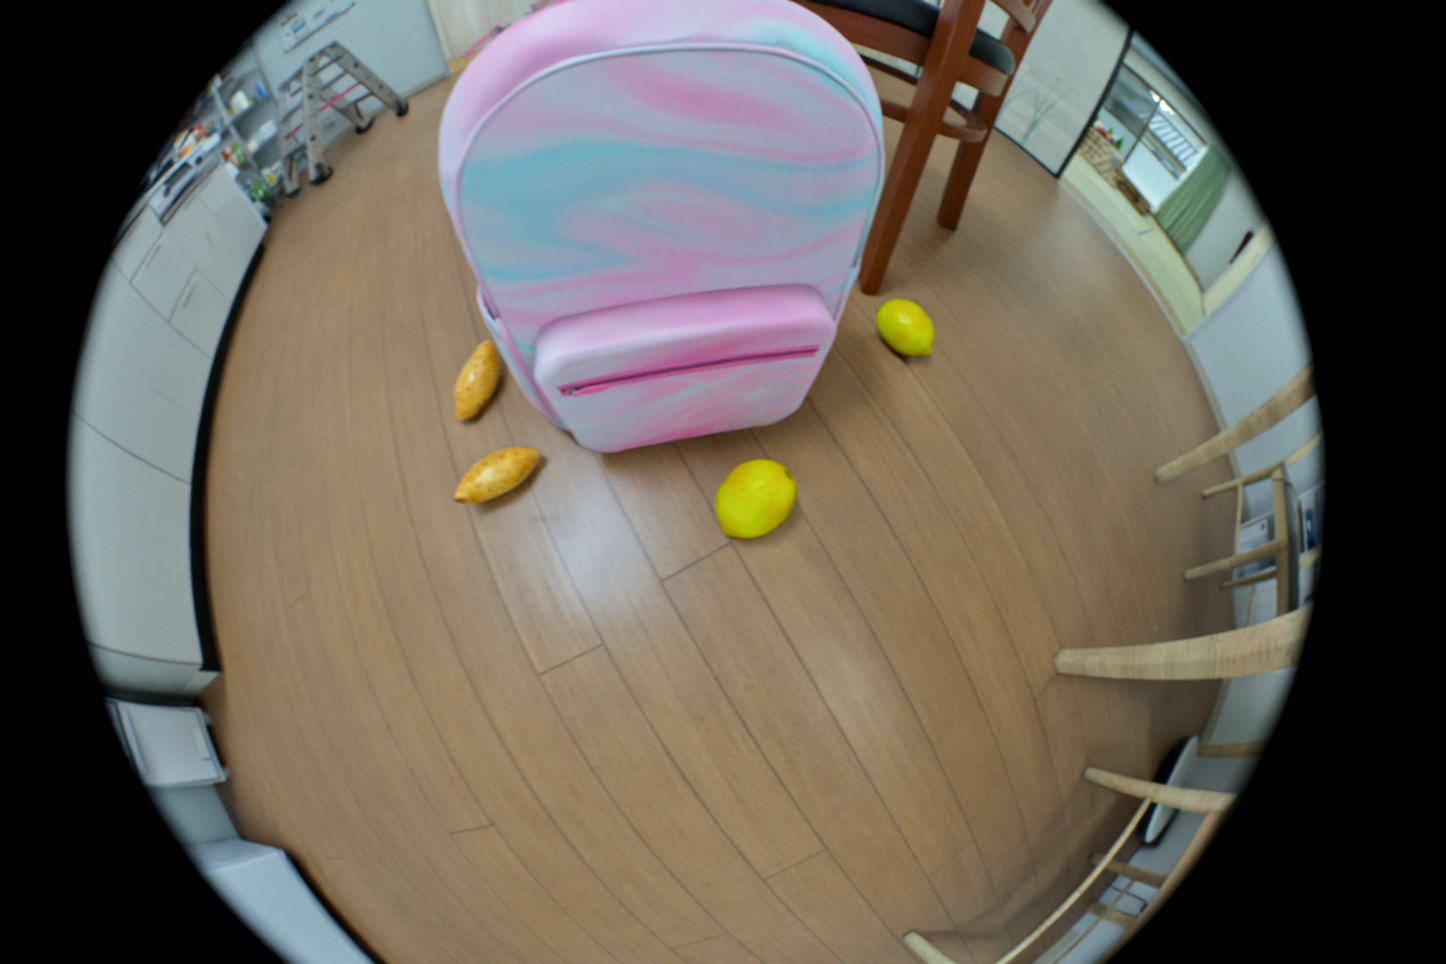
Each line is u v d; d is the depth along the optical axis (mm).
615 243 220
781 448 482
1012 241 662
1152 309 700
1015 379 528
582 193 176
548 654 408
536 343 292
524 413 494
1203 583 394
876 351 529
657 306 281
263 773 276
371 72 651
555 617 421
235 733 288
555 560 440
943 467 478
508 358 330
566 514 456
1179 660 154
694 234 225
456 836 320
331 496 456
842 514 459
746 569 440
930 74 220
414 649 400
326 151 1145
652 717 390
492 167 143
